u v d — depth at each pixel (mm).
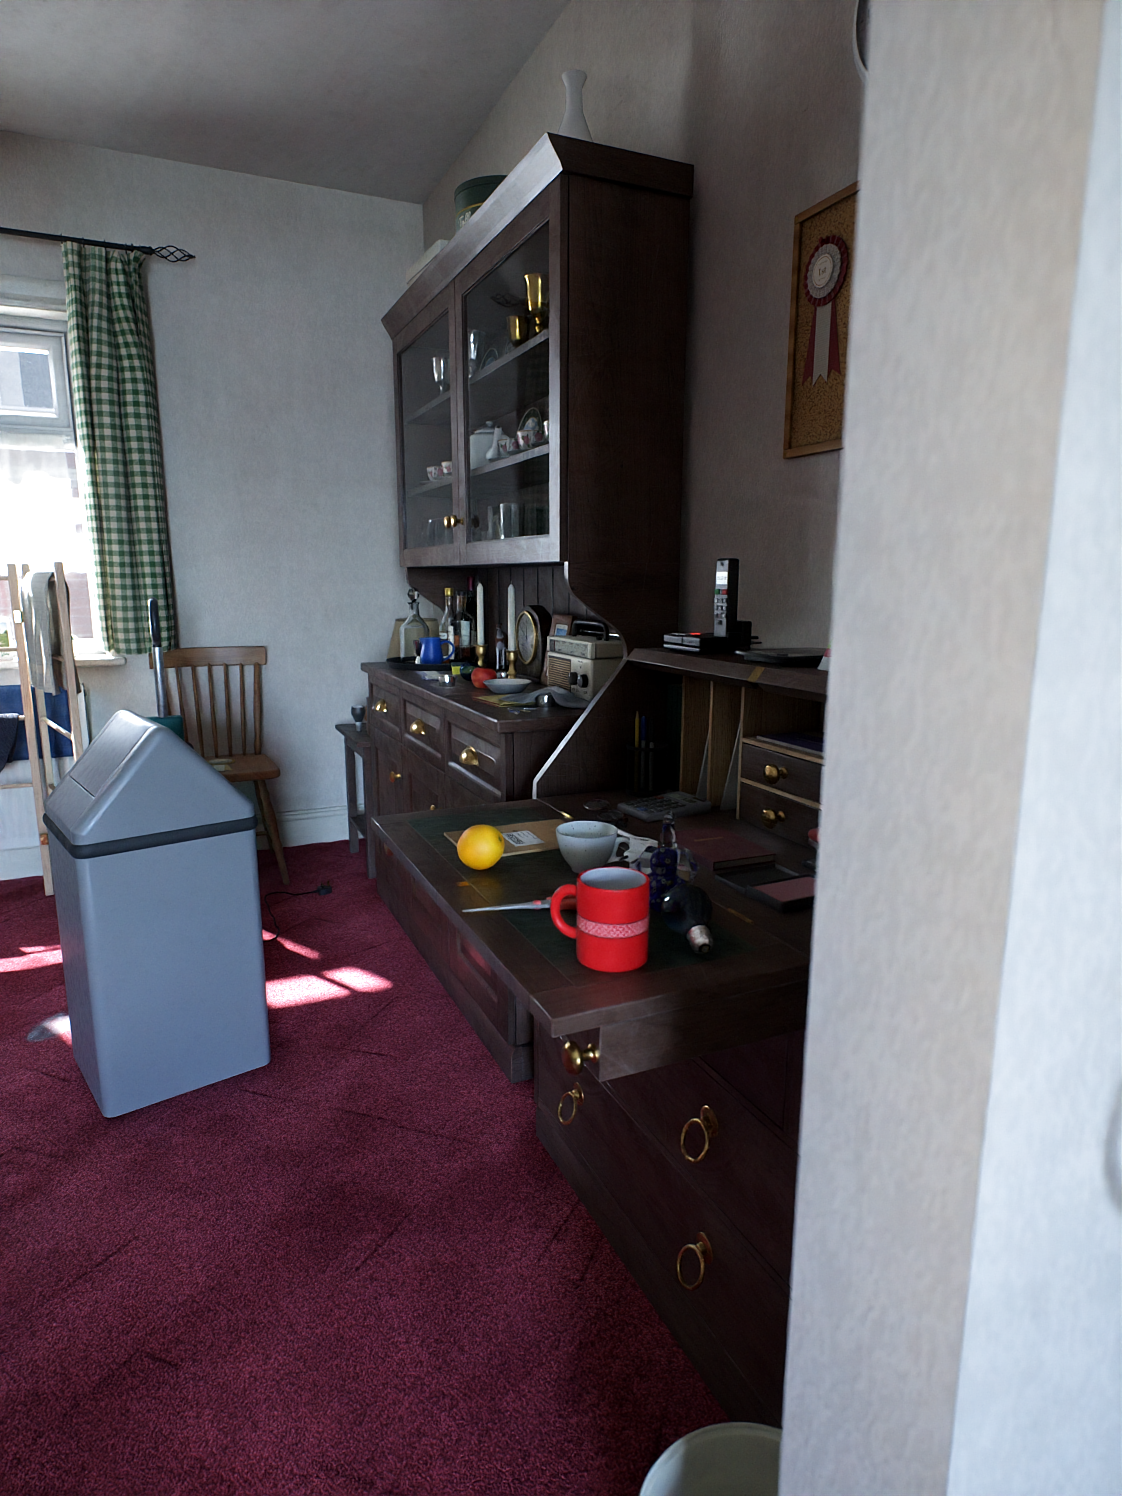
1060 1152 421
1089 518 351
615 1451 1193
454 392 2420
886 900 438
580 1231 1594
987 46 351
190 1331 1381
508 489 2794
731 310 1807
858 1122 470
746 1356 1182
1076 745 372
